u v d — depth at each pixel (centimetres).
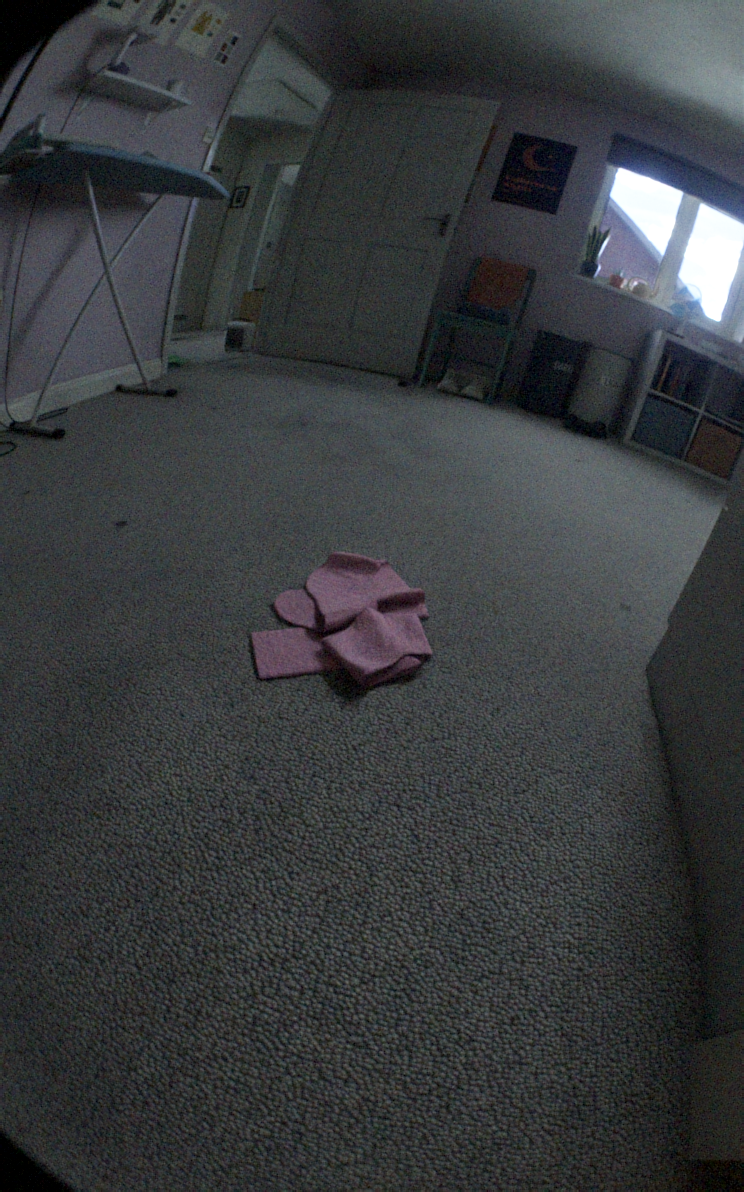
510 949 31.5
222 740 40.5
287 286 223.1
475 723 53.1
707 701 50.3
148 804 31.5
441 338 270.4
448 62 140.7
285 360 242.6
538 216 220.1
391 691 53.6
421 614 66.9
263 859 32.2
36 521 56.2
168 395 134.7
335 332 241.5
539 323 260.1
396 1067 20.6
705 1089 18.8
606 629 78.1
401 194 193.8
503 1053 23.2
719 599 54.0
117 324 118.4
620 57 105.9
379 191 191.1
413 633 61.8
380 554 78.5
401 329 242.5
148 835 29.2
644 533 127.3
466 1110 18.3
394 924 31.2
